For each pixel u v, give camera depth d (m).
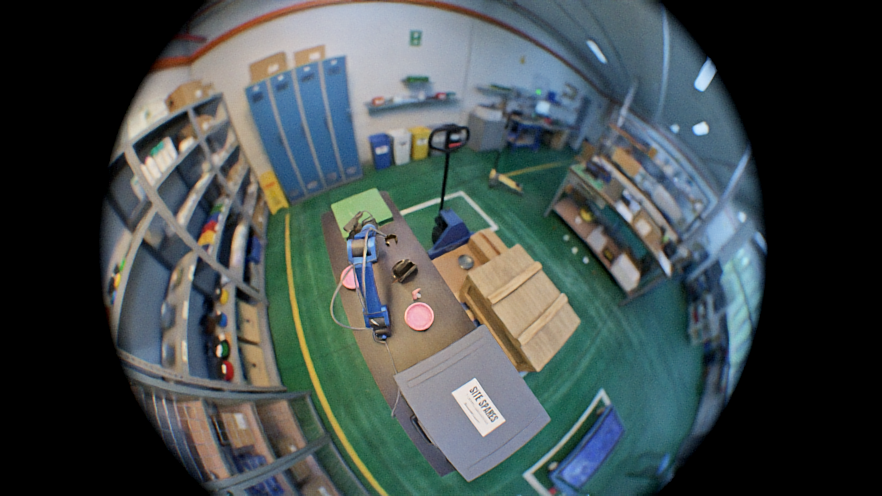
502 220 2.272
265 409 0.723
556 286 1.752
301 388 1.016
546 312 1.024
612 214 2.756
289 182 1.955
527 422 0.395
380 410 1.032
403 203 2.329
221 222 0.940
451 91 2.532
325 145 1.916
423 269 0.941
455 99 2.512
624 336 1.336
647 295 1.652
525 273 1.191
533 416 0.407
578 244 2.146
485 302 1.130
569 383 1.135
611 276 1.854
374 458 0.759
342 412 0.971
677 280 1.737
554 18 1.085
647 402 0.692
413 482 0.641
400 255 0.981
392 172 2.748
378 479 0.627
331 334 1.349
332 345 1.295
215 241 0.822
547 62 2.484
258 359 0.933
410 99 2.304
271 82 0.944
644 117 2.917
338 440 0.807
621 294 1.684
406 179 2.647
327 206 2.241
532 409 0.424
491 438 0.371
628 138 1.121
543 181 3.010
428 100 2.310
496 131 3.118
